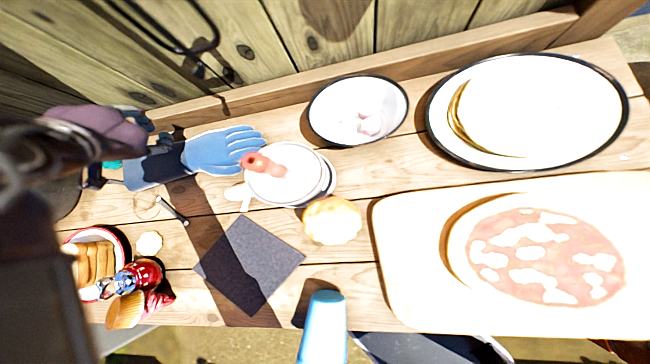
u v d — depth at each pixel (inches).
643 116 9.90
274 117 14.75
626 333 8.34
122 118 9.04
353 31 10.10
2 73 10.58
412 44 11.18
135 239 15.85
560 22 9.69
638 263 8.27
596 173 9.43
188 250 14.58
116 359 54.34
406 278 10.50
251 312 12.59
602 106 9.90
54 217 5.14
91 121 8.00
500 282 9.31
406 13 9.40
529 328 9.06
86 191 17.99
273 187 11.22
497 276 9.38
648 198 8.86
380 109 12.83
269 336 46.13
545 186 9.79
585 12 9.32
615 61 10.54
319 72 12.22
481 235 9.77
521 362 35.50
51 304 4.06
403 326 10.76
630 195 9.02
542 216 9.35
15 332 3.54
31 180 5.08
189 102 14.25
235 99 13.38
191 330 50.75
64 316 4.13
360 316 11.31
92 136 7.62
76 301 4.37
